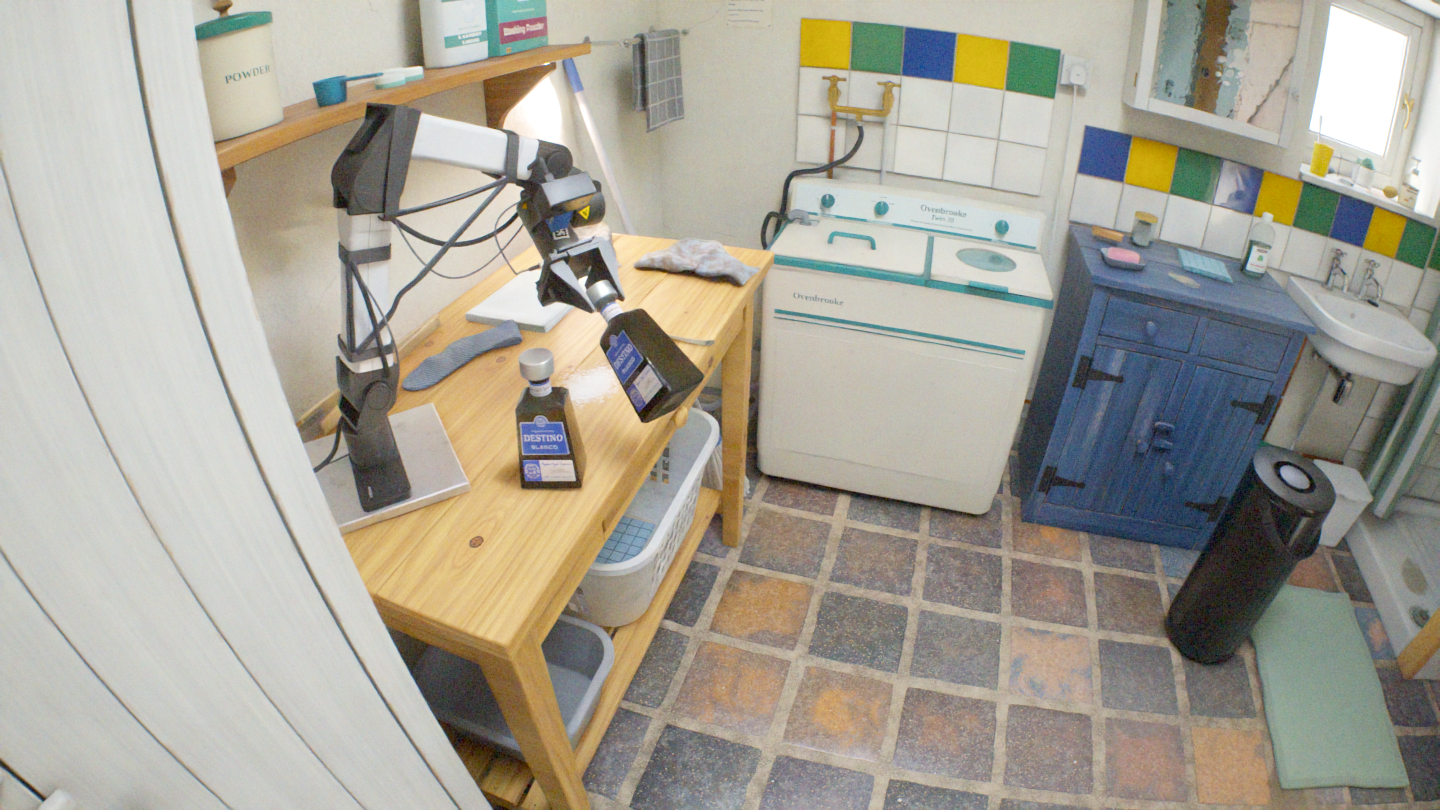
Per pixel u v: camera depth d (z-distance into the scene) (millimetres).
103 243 292
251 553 445
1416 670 1234
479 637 658
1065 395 1739
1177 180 1684
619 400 1023
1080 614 1677
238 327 410
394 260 1132
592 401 1020
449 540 771
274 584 470
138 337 329
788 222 1986
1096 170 1766
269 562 464
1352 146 1570
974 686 1518
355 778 576
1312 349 1746
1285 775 1136
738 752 1395
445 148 747
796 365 1906
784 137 2045
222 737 411
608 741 1412
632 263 1462
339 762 553
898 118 1896
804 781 1329
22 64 208
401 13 980
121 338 317
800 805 1280
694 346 1159
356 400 776
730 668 1591
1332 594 1588
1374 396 1718
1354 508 1661
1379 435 1717
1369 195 1423
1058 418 1781
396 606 691
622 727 1445
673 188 2253
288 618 487
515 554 757
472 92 1227
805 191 1988
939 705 1478
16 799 225
